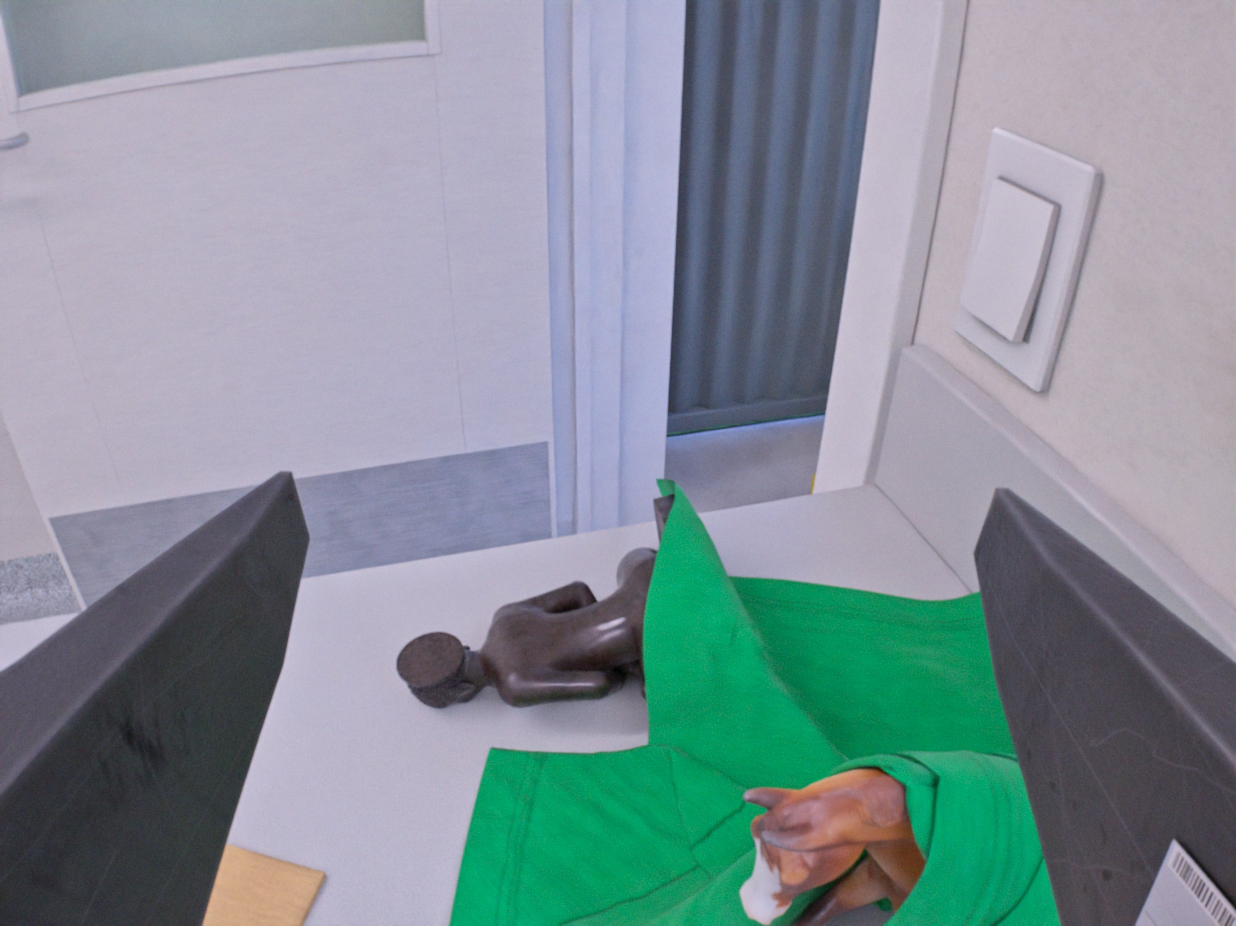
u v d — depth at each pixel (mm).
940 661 423
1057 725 80
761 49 1799
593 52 1387
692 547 396
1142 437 361
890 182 491
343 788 366
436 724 398
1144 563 346
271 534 90
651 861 336
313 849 340
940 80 435
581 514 1909
